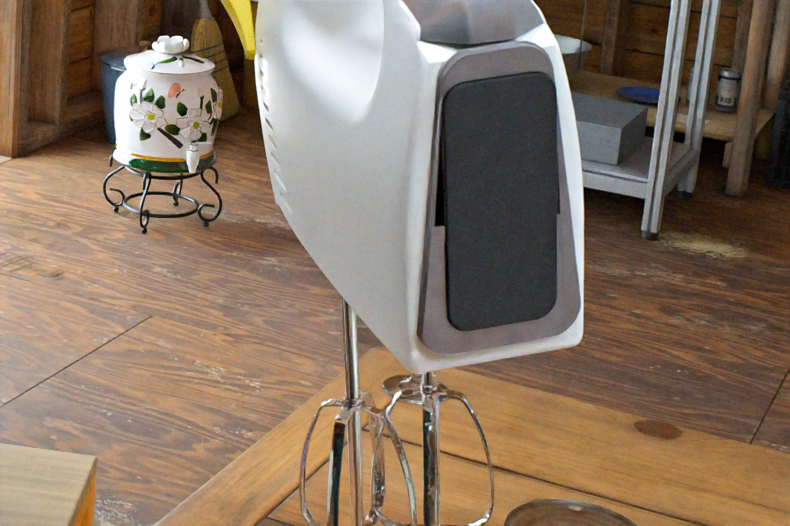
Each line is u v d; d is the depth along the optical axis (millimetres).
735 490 1280
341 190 629
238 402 3165
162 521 1211
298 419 1384
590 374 3344
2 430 3013
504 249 572
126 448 2963
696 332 3577
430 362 590
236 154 4751
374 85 625
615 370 3367
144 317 3557
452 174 560
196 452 2958
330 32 685
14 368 3278
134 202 4300
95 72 5197
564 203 571
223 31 5872
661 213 4158
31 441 2975
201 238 4054
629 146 4342
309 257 3953
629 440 1362
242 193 4407
